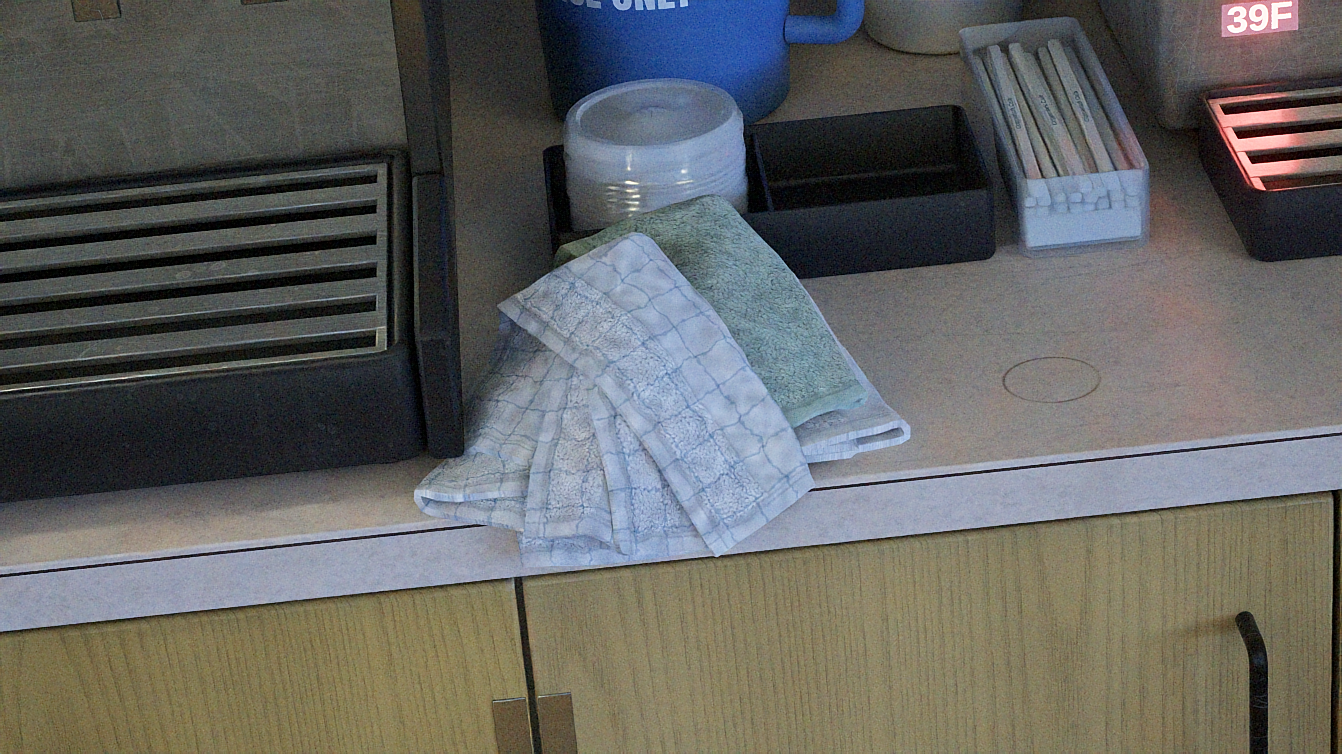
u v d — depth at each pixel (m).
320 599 1.770
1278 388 1.773
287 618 1.769
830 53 2.220
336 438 1.741
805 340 1.779
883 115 2.018
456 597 1.771
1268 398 1.765
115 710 1.788
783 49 2.132
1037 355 1.827
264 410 1.731
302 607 1.768
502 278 1.963
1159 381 1.790
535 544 1.710
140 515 1.751
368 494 1.752
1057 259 1.927
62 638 1.765
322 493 1.756
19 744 1.793
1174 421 1.751
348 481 1.766
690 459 1.712
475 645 1.785
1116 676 1.823
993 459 1.731
